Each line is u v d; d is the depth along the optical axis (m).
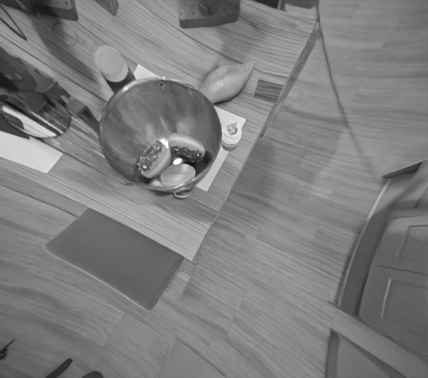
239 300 0.961
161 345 0.929
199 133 0.303
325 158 1.163
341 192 1.098
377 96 1.240
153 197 0.335
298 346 0.905
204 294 0.977
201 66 0.406
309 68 1.331
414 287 0.712
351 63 1.309
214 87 0.340
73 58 0.413
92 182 0.347
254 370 0.889
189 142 0.251
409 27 1.320
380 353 0.903
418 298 0.694
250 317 0.939
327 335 0.915
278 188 1.126
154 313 0.966
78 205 0.659
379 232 0.950
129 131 0.277
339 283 0.968
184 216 0.322
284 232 1.049
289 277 0.982
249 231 1.060
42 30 0.424
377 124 1.195
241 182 1.150
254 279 0.986
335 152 1.169
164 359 0.916
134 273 0.552
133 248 0.577
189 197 0.332
